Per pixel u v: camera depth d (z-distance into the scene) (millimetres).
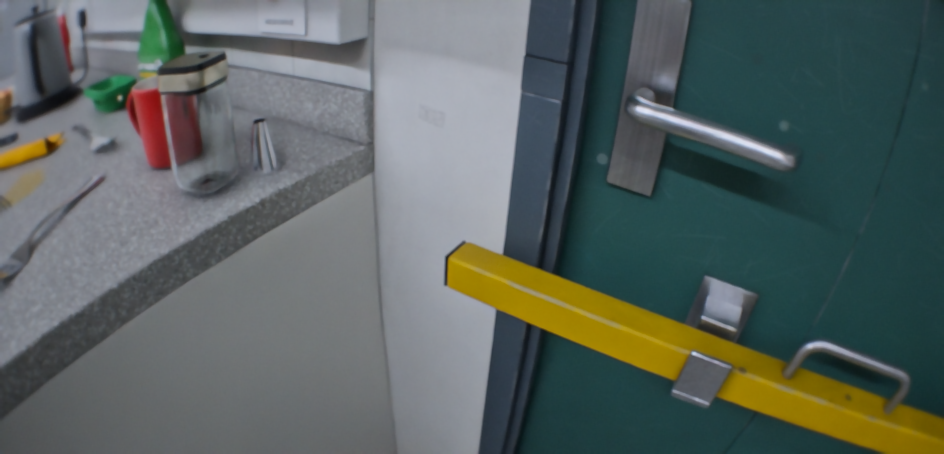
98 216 359
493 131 446
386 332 686
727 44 329
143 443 332
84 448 266
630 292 483
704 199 399
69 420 252
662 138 389
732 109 352
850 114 294
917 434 275
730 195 385
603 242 474
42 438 223
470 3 395
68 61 922
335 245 527
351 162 505
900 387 290
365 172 532
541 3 361
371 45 464
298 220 461
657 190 420
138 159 466
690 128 315
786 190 354
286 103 555
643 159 407
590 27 362
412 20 432
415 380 708
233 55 587
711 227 407
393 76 474
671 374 400
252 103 593
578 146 428
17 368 203
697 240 420
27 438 208
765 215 374
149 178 427
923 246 291
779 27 299
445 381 668
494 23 394
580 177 455
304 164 469
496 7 386
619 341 414
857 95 284
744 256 400
